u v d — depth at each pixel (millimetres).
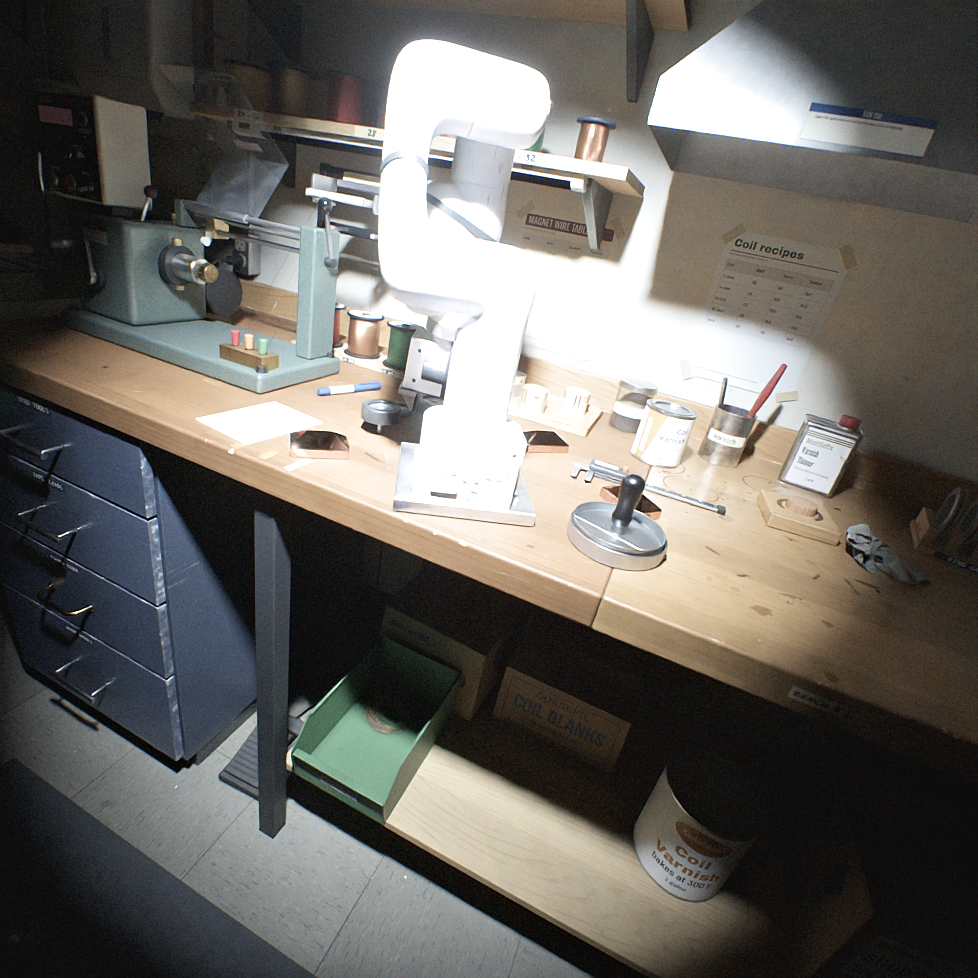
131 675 1035
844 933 767
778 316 1009
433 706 1200
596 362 1177
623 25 922
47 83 1381
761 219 969
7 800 1032
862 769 953
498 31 1026
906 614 631
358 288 1342
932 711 482
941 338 925
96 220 921
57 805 1044
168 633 952
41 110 894
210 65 1229
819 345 1002
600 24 959
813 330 994
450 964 939
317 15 1146
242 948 902
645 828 965
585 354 1177
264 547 761
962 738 459
